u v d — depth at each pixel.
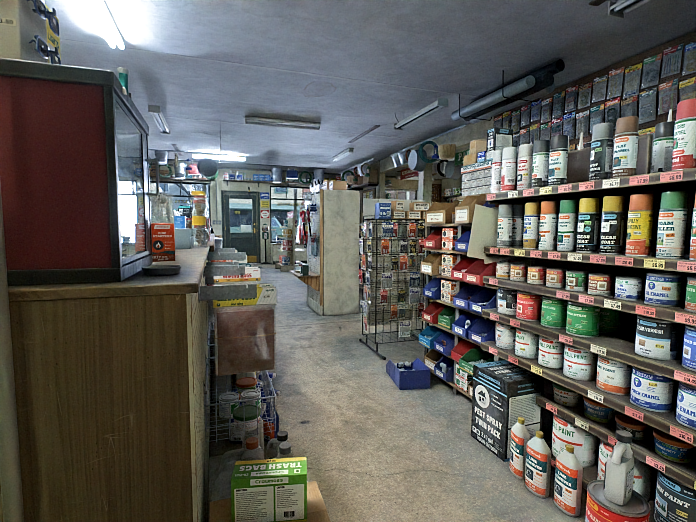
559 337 1.513
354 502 1.502
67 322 0.746
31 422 0.740
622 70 3.930
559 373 1.545
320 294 4.661
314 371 2.874
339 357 3.189
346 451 1.846
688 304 1.127
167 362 0.810
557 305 1.581
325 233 4.618
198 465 0.927
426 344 2.665
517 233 1.861
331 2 2.982
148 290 0.782
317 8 3.064
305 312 4.884
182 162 10.351
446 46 3.691
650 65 3.709
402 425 2.092
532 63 4.060
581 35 3.469
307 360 3.112
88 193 0.784
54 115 0.755
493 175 1.861
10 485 0.680
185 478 0.841
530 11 3.091
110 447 0.788
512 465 1.682
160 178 10.624
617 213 1.327
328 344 3.544
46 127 0.753
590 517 1.273
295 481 0.983
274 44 3.669
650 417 1.201
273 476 0.975
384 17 3.190
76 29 3.410
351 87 4.778
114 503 0.799
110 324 0.770
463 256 2.758
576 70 4.233
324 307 4.691
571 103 4.476
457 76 4.416
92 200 0.788
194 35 3.505
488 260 1.947
